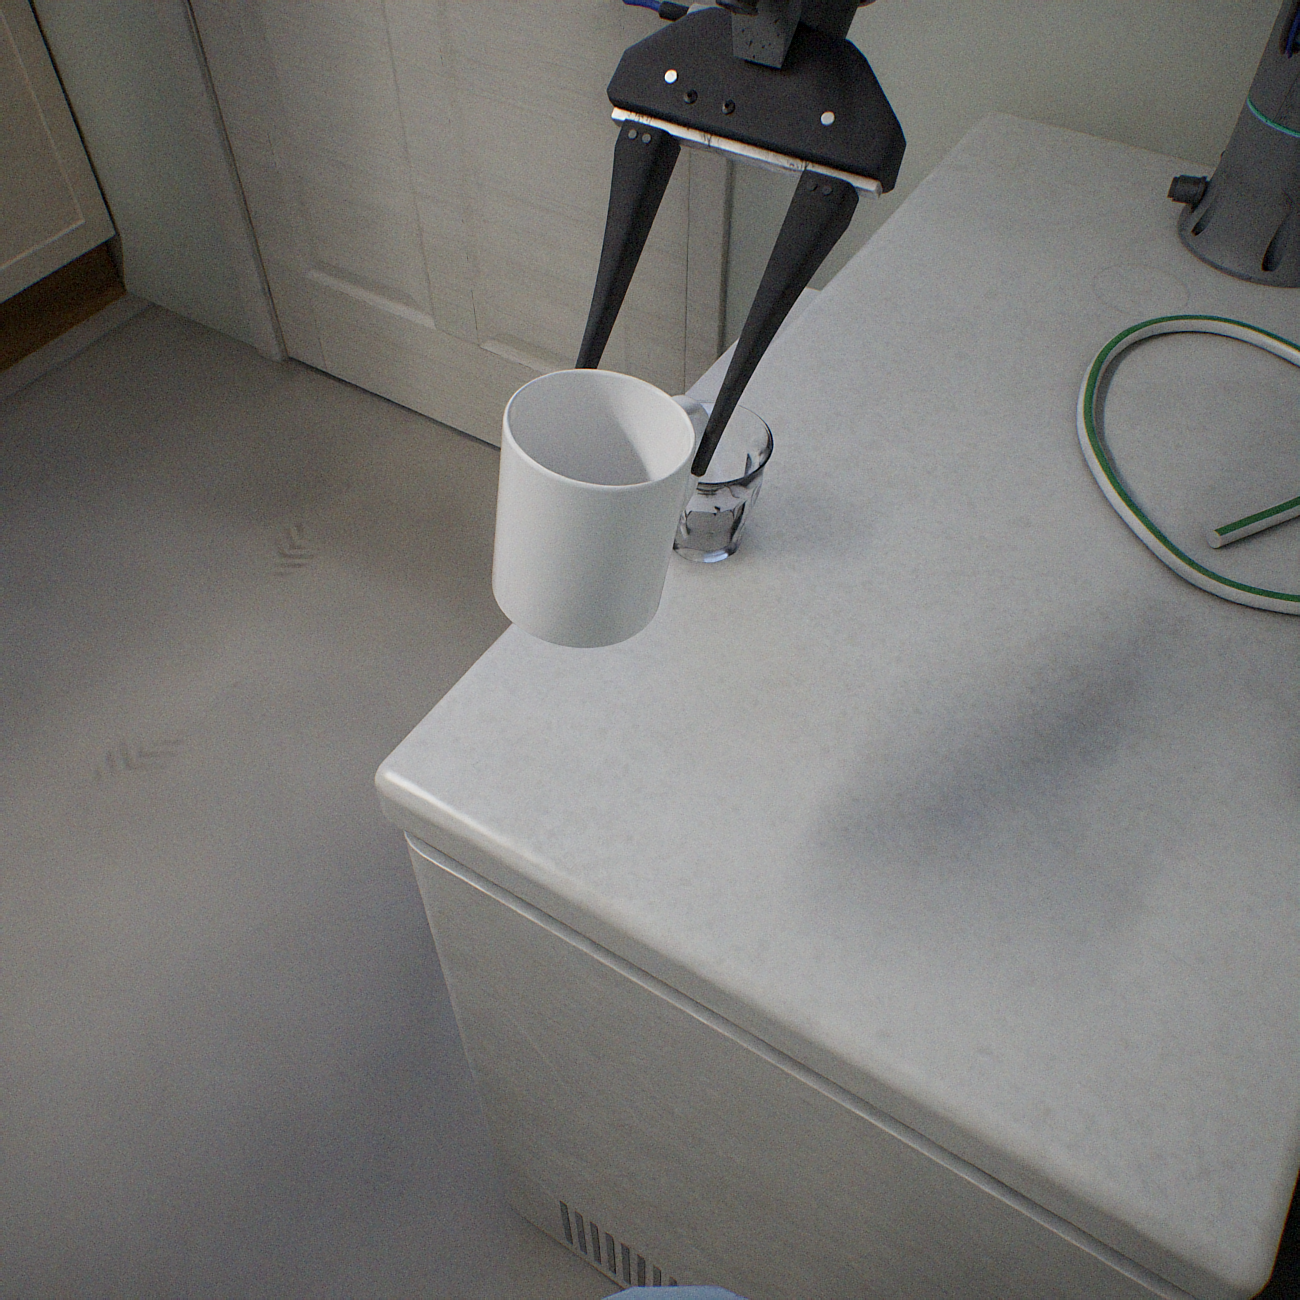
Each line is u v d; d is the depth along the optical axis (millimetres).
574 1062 910
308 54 1863
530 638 832
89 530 2121
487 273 1967
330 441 2268
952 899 704
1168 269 1107
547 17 1591
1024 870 716
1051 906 701
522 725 785
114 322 2507
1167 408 983
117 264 2530
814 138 519
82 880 1683
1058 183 1203
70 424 2302
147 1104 1487
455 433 2281
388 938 1623
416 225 1987
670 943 691
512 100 1708
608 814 742
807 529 898
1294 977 673
